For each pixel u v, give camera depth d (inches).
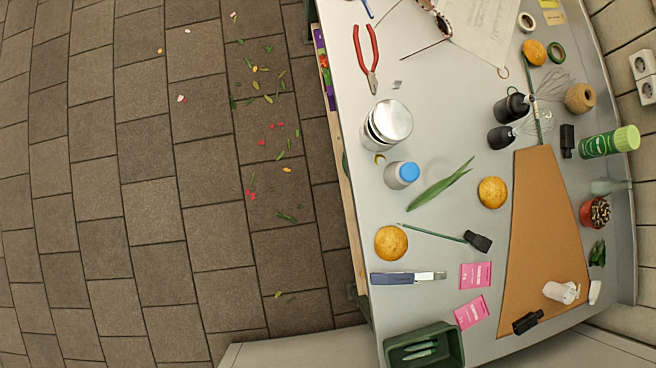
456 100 33.34
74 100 69.06
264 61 70.40
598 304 30.84
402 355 30.21
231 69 70.14
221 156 68.03
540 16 34.82
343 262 65.93
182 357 63.06
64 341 62.50
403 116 28.84
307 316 64.61
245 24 71.35
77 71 69.89
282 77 70.05
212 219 66.61
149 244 65.98
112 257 65.28
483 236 31.01
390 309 30.92
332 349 54.63
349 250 66.22
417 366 30.02
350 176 32.41
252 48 70.71
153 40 70.81
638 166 28.90
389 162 32.54
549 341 37.13
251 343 62.55
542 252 31.44
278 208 67.01
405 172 28.11
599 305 30.83
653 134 26.21
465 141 32.87
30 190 66.53
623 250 30.28
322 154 68.31
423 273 30.79
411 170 28.12
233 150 68.20
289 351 56.45
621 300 29.99
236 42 70.85
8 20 71.70
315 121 69.04
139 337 63.35
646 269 27.52
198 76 69.96
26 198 66.25
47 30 71.18
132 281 64.78
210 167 67.75
